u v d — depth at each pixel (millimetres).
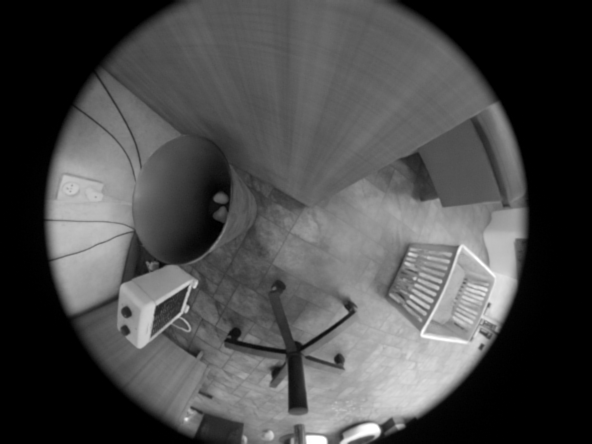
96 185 223
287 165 226
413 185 486
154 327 281
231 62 70
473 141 192
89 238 244
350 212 482
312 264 475
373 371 447
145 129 297
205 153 264
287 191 432
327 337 356
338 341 459
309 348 346
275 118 120
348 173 145
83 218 213
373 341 457
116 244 354
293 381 243
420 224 479
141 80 125
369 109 63
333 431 416
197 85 109
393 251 475
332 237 479
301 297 470
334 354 456
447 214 480
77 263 211
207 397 419
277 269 474
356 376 447
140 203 215
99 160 211
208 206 475
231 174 199
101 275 308
